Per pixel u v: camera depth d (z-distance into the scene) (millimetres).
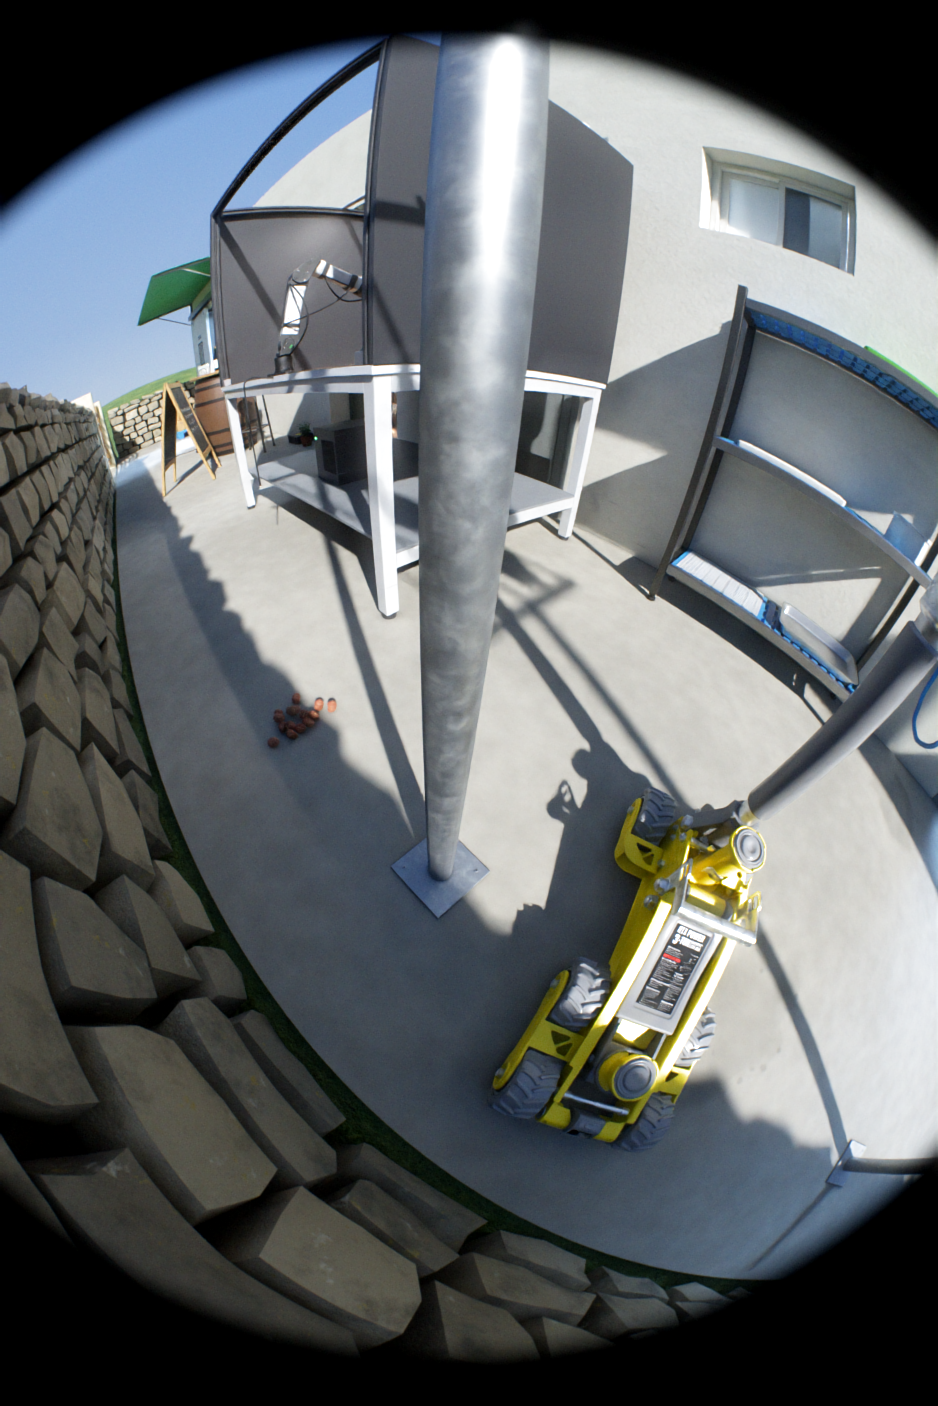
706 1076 389
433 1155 332
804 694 1086
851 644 956
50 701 425
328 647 1098
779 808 429
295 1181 158
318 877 679
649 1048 396
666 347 901
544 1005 483
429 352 113
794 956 522
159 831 630
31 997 107
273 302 1093
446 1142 353
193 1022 292
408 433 2193
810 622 1048
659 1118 289
